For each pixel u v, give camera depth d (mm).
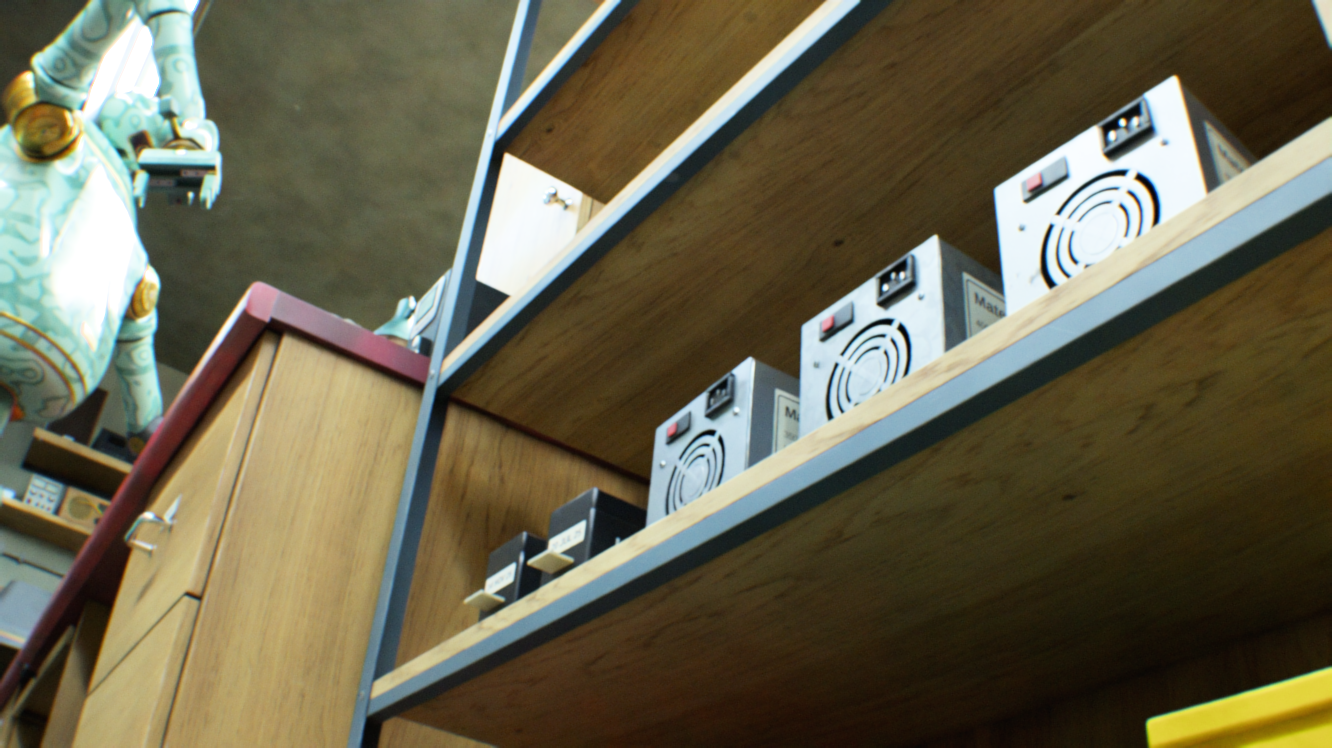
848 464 617
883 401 614
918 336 656
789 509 661
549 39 3821
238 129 4273
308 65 3991
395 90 4059
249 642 1112
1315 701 371
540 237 1732
